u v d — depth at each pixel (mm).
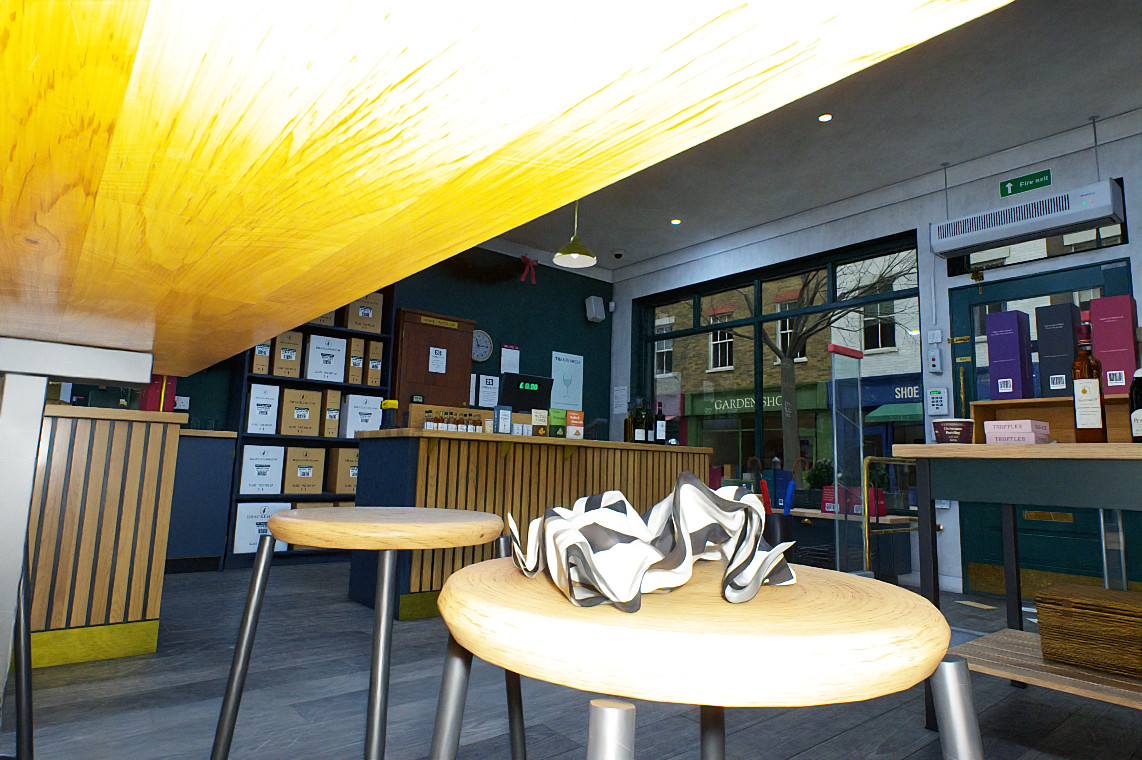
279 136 260
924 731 1993
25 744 1087
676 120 239
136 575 2513
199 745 1739
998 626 3459
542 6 182
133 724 1860
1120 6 3068
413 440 3294
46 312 605
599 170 281
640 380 7193
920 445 2071
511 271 6423
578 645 315
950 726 387
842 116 4082
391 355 5307
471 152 268
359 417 5119
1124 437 2097
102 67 217
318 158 278
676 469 4481
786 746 1851
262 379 4830
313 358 4936
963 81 3684
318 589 3870
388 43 200
